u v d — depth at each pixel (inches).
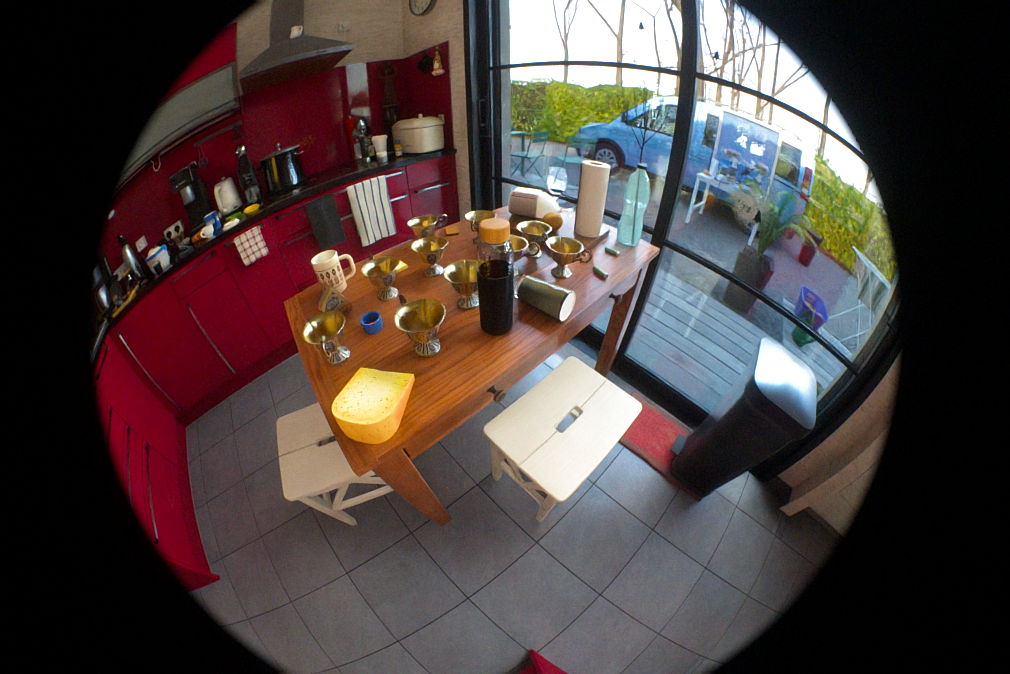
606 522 35.91
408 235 66.21
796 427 18.63
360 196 50.64
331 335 21.10
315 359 21.34
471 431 48.76
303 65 32.64
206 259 33.54
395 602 26.84
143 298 25.13
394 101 57.01
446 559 32.67
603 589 28.02
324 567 29.04
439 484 41.60
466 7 32.75
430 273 29.26
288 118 45.13
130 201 21.19
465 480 42.22
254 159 44.95
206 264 34.78
